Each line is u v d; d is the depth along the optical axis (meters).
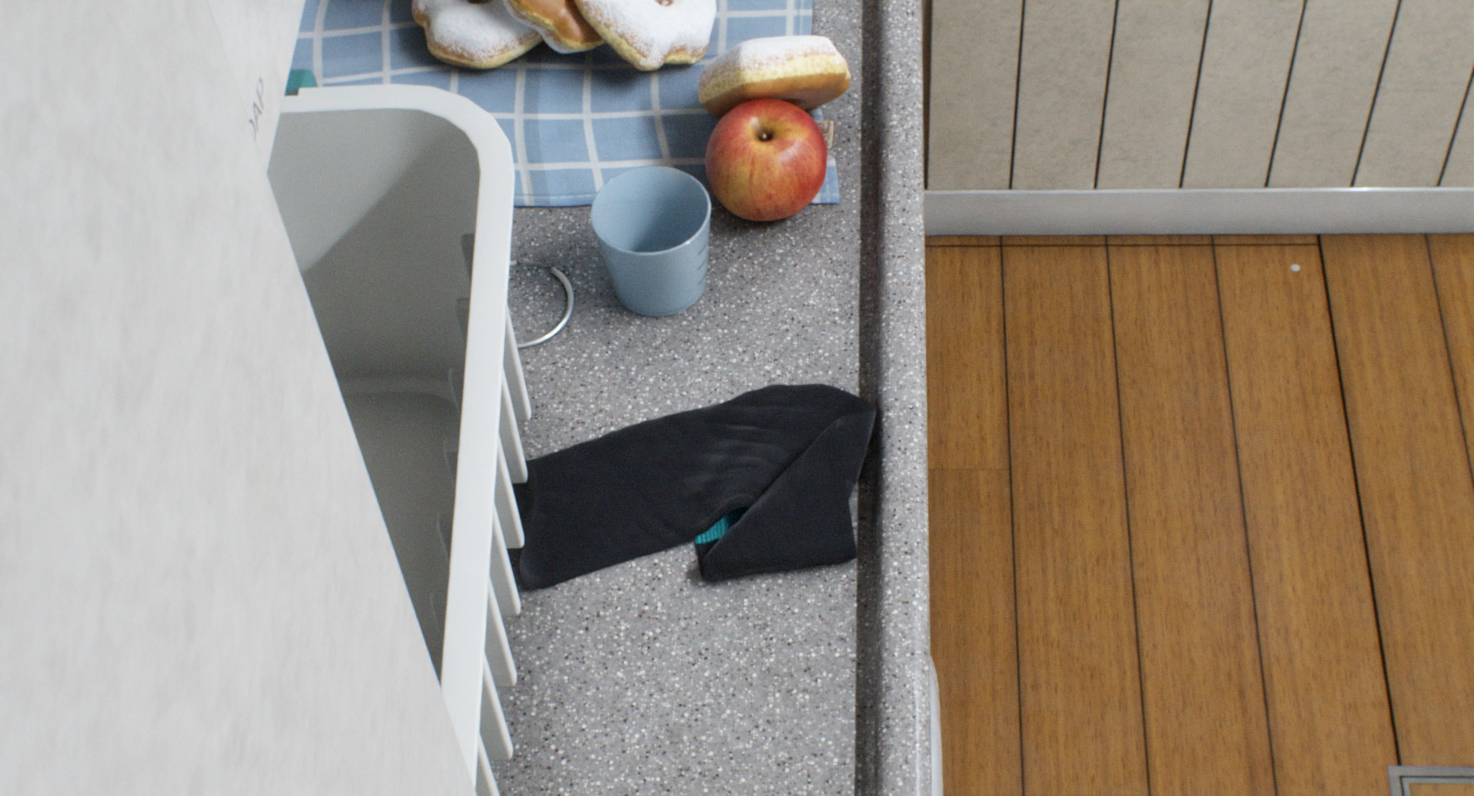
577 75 1.342
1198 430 2.282
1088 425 2.293
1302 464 2.250
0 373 0.241
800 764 1.058
